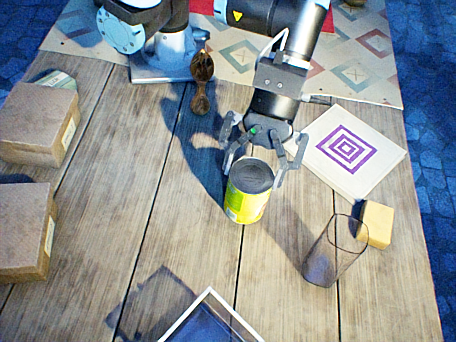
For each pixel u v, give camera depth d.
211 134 0.805
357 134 0.850
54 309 0.579
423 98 2.147
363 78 0.960
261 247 0.673
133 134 0.781
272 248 0.674
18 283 0.594
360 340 0.606
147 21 0.688
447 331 1.433
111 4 0.652
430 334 0.624
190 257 0.648
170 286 0.617
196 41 0.949
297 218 0.714
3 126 0.667
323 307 0.627
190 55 0.884
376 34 1.070
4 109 0.688
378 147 0.835
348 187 0.765
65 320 0.573
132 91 0.847
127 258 0.635
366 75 0.968
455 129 2.037
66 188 0.694
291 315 0.614
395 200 0.764
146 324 0.582
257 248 0.671
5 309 0.572
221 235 0.677
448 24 2.598
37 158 0.693
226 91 0.883
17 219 0.576
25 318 0.568
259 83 0.510
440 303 1.490
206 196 0.718
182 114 0.827
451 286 1.535
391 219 0.703
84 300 0.591
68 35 0.921
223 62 0.935
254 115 0.607
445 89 2.215
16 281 0.588
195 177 0.740
